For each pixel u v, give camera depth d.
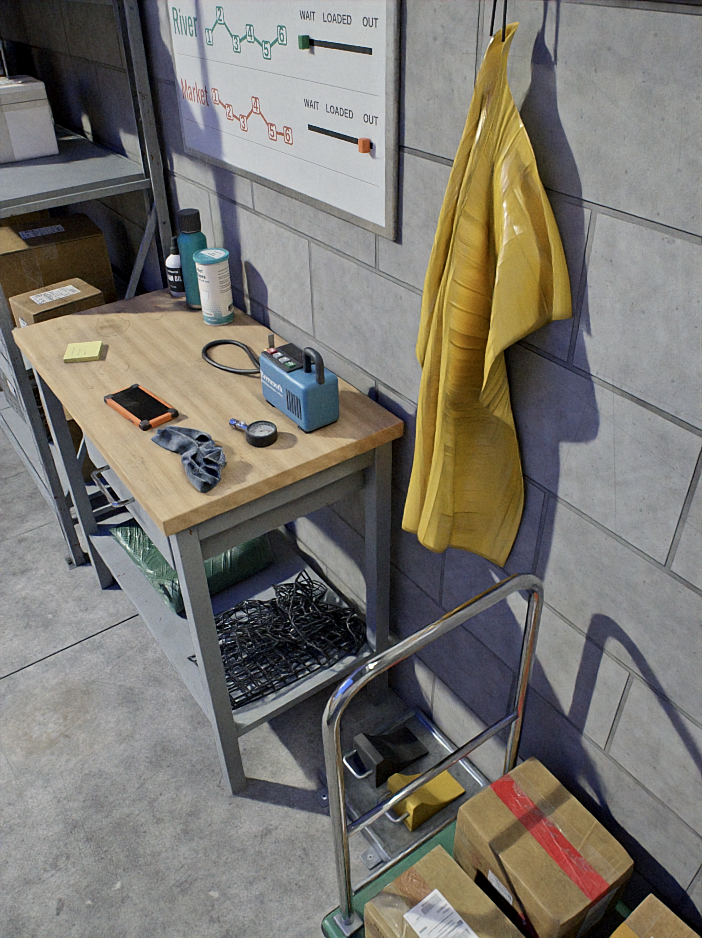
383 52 1.103
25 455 2.523
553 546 1.224
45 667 2.043
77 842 1.642
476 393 1.174
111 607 2.224
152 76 1.817
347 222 1.368
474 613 1.076
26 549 2.436
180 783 1.760
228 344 1.708
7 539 2.478
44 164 2.064
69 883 1.567
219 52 1.488
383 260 1.320
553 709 1.393
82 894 1.549
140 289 2.480
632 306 0.929
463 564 1.468
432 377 1.141
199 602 1.358
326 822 1.679
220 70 1.511
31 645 2.107
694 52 0.747
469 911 1.236
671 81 0.779
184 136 1.760
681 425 0.933
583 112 0.882
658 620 1.088
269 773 1.780
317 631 1.790
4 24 2.701
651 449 0.986
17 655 2.077
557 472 1.153
